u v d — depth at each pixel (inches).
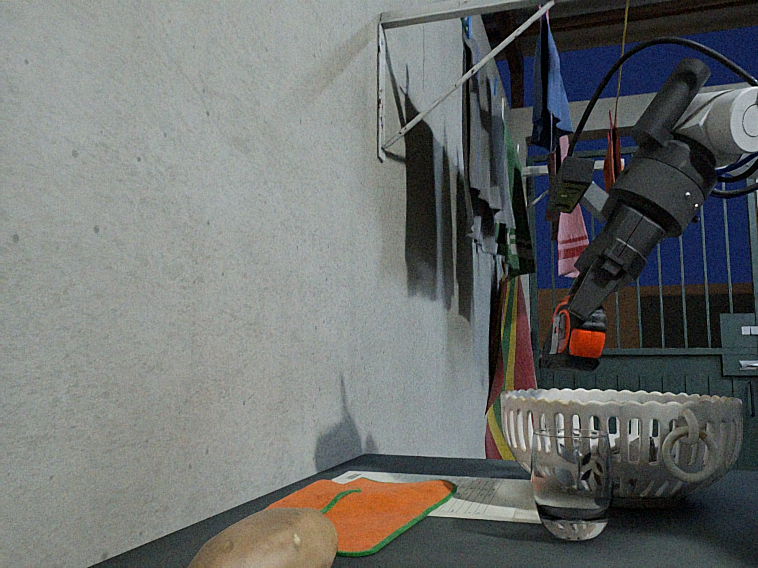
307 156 33.24
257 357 27.50
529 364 89.98
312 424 32.66
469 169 45.87
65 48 17.81
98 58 19.02
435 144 62.38
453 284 68.38
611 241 25.53
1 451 15.44
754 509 24.67
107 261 19.09
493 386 88.57
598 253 25.66
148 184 21.01
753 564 17.98
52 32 17.39
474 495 27.05
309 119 33.65
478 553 18.99
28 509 16.12
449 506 25.00
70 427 17.51
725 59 25.86
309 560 14.08
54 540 16.86
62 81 17.67
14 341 15.90
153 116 21.38
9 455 15.65
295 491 26.33
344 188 38.22
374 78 44.56
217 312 24.65
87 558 17.93
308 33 33.92
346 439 37.10
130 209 20.13
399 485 27.45
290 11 31.89
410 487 26.36
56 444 17.03
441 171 64.59
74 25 18.16
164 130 21.92
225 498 24.73
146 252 20.79
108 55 19.43
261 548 13.15
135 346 20.13
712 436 23.17
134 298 20.17
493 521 22.79
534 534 21.08
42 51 17.05
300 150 32.44
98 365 18.59
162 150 21.77
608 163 71.24
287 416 30.01
